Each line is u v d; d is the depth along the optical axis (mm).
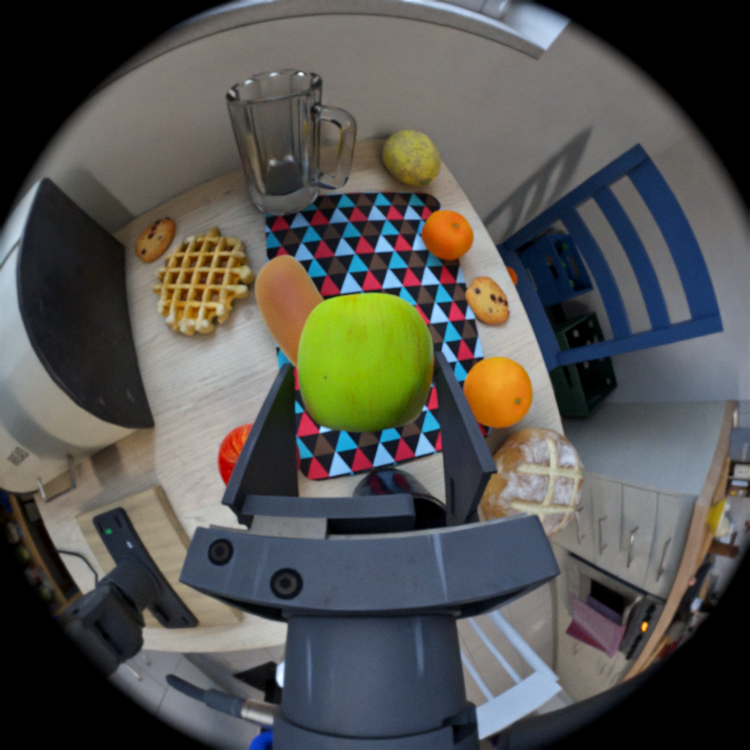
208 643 208
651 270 338
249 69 130
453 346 301
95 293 165
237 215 265
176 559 206
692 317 279
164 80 85
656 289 342
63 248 108
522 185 581
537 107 268
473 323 309
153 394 234
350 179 296
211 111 164
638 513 501
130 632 91
